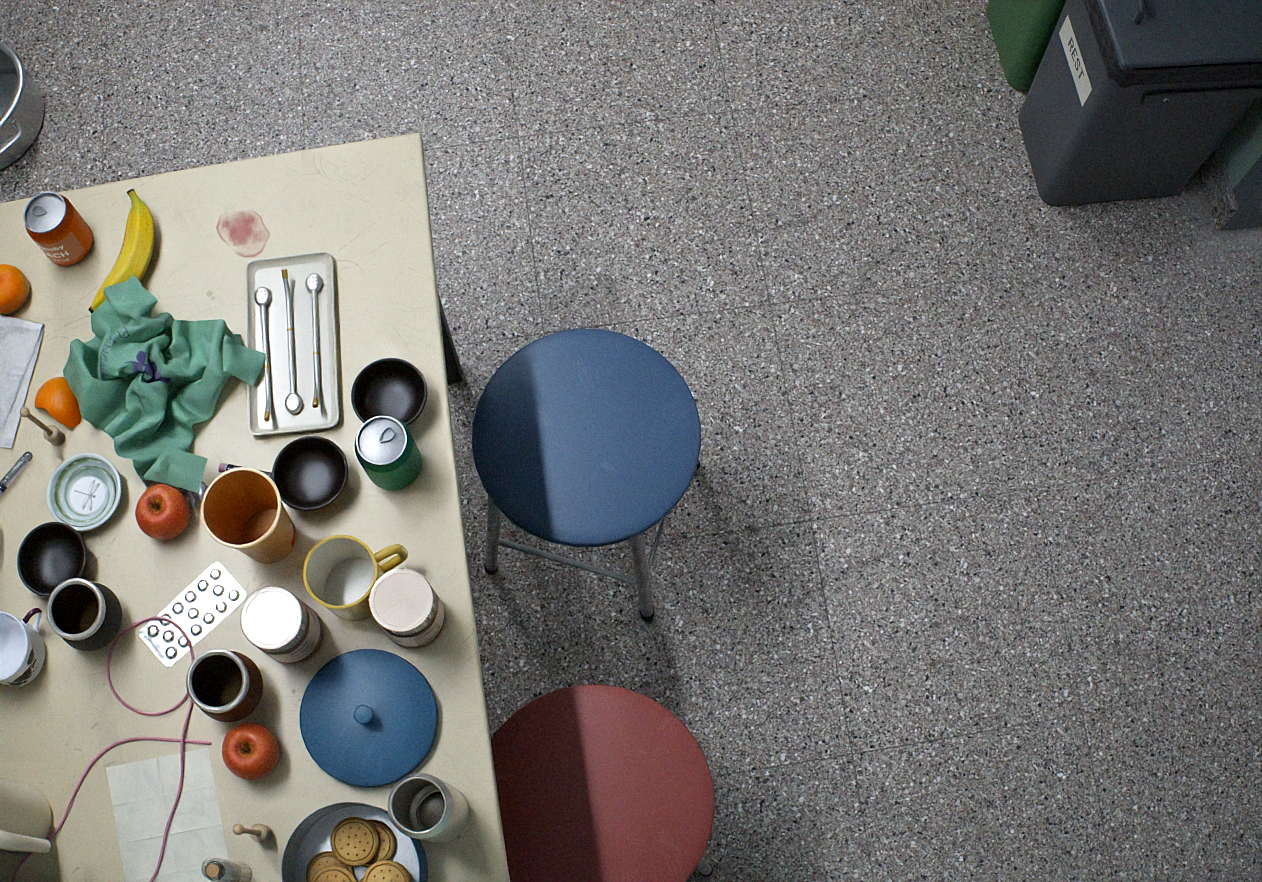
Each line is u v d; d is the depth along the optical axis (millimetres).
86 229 1688
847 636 2346
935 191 2579
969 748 2297
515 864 1793
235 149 2583
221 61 2638
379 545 1619
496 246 2532
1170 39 2069
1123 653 2344
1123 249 2556
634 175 2577
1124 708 2317
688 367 2474
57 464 1639
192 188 1744
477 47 2650
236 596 1595
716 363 2476
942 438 2445
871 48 2665
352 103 2613
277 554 1580
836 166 2590
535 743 1838
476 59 2643
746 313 2504
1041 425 2455
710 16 2678
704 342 2487
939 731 2304
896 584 2372
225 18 2667
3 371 1667
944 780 2281
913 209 2568
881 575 2376
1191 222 2576
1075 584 2376
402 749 1539
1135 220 2573
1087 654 2343
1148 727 2309
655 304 2506
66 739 1548
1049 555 2390
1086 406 2467
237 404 1664
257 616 1477
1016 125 2624
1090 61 2198
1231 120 2286
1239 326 2518
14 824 1416
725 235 2545
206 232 1727
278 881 1510
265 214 1734
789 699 2316
